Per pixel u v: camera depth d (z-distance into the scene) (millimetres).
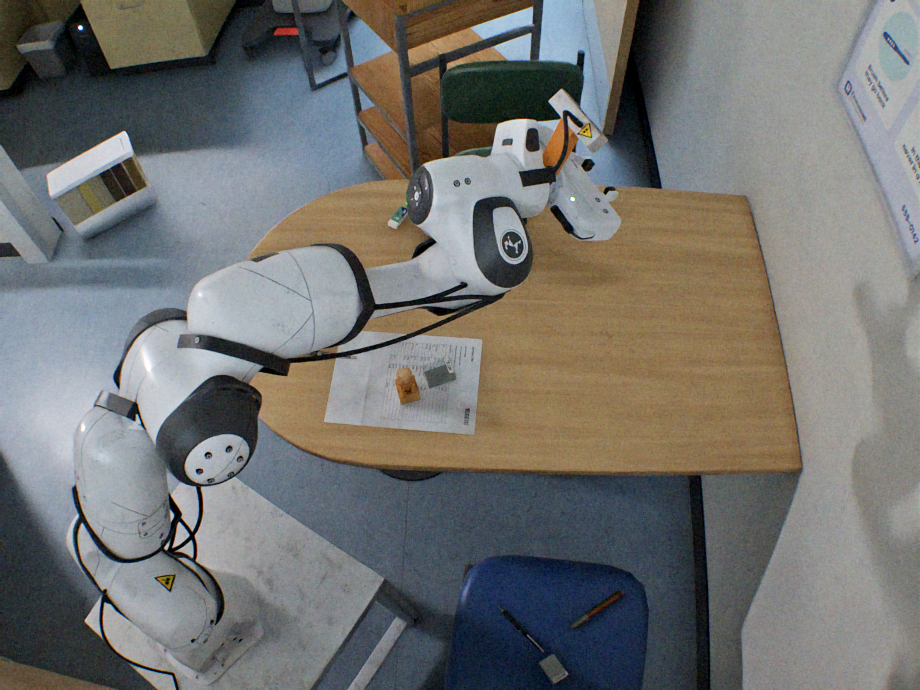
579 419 1271
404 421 1275
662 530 1886
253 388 615
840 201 1072
